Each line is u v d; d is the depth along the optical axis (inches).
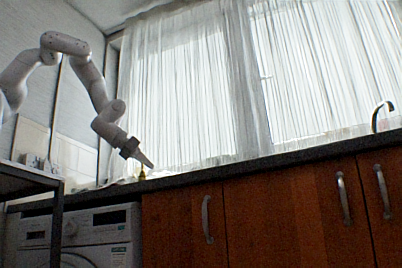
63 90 75.56
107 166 83.83
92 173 78.75
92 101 50.98
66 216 47.67
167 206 42.88
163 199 43.46
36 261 47.69
